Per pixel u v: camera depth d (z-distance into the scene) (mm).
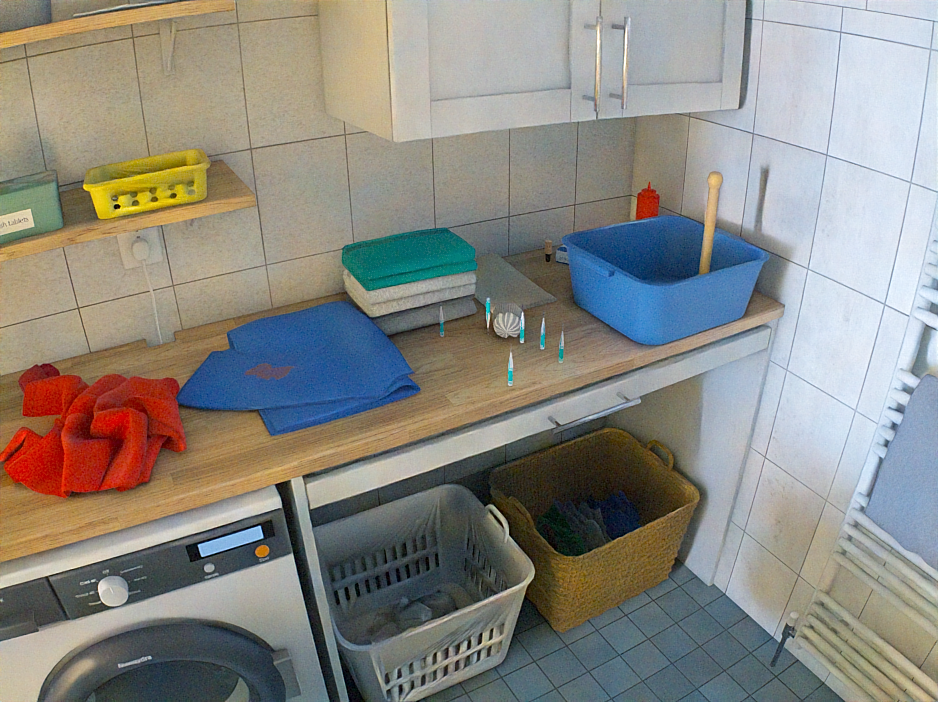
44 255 1221
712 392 1729
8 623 865
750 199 1491
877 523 1223
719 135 1522
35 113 1108
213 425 1112
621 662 1689
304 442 1070
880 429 1203
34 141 1127
